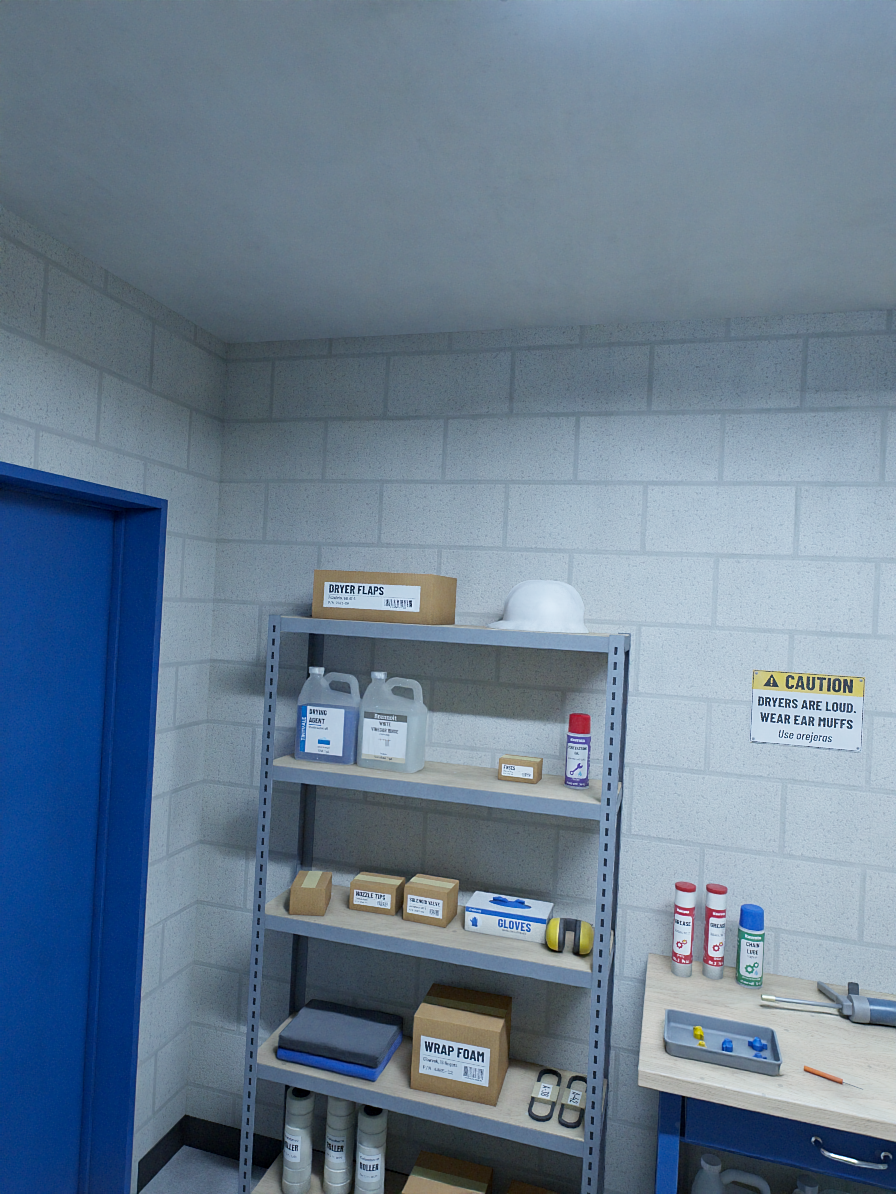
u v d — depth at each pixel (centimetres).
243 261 200.3
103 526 236.0
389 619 218.6
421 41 118.7
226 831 262.2
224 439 265.7
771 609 216.0
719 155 143.9
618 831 225.9
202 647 261.0
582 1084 221.7
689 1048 169.3
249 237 186.7
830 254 180.1
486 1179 223.4
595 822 228.2
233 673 262.8
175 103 136.9
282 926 222.7
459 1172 225.6
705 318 222.3
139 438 225.9
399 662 246.3
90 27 119.4
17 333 183.3
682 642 222.4
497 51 120.0
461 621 240.9
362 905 229.5
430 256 191.8
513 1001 233.8
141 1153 242.5
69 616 224.5
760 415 217.9
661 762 223.3
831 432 212.7
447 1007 221.1
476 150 146.3
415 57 122.3
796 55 117.6
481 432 240.4
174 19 116.8
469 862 238.5
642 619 225.7
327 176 158.0
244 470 263.3
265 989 256.9
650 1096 222.2
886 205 158.0
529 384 236.5
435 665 242.9
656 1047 173.9
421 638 212.9
